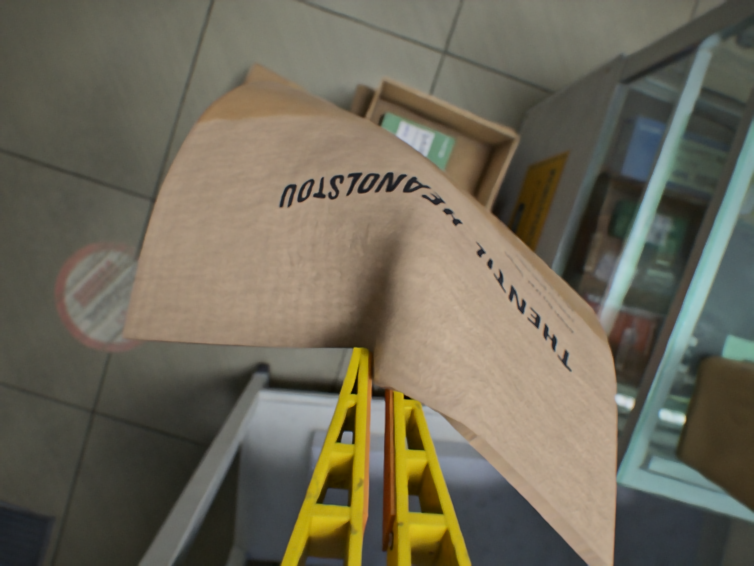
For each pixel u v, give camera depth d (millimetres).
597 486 132
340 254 169
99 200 1393
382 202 162
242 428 1059
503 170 990
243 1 1355
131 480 1484
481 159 1131
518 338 145
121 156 1383
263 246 190
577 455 133
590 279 882
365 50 1385
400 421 122
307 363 1471
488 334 135
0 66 1341
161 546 648
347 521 100
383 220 158
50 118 1362
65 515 1488
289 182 195
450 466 1189
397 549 96
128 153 1383
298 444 1269
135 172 1389
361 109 1110
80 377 1443
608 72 900
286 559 91
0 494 1469
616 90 851
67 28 1339
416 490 120
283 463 1273
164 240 216
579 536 117
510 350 138
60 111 1361
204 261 202
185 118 1380
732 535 1603
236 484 1501
